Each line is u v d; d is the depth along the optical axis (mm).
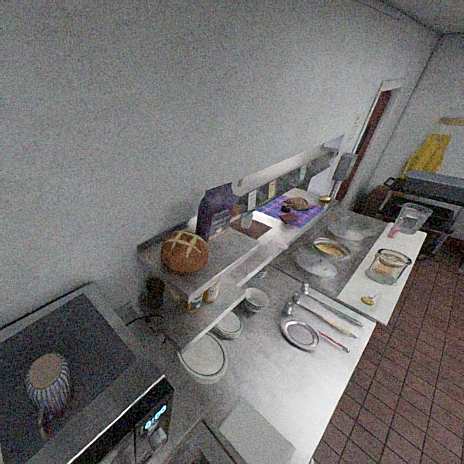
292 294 1587
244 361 1227
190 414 706
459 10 1708
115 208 776
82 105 583
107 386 518
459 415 1693
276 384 1132
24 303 702
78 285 808
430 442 1577
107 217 770
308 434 973
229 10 748
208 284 790
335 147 2104
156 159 803
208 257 840
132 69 626
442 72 2939
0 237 585
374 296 1515
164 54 667
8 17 439
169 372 807
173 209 967
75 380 527
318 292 1594
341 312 1440
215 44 767
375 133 2899
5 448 433
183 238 841
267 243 1675
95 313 675
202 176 1002
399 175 3504
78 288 813
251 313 1471
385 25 1626
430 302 2513
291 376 1159
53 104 542
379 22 1540
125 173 745
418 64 2748
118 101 637
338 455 1539
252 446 943
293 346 1286
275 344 1298
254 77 958
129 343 600
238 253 902
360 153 2886
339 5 1148
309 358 1229
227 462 910
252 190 1288
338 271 1755
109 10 538
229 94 904
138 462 554
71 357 571
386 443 1580
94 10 519
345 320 1409
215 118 908
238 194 1265
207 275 808
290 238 1717
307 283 1665
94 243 779
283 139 1339
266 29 890
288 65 1077
